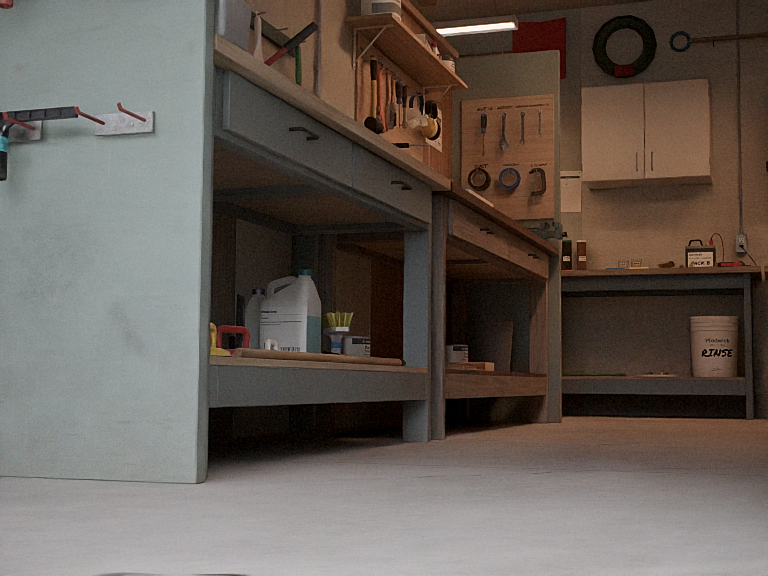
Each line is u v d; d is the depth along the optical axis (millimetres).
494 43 8058
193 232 2268
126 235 2316
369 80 4961
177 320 2263
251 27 3851
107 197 2337
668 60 7662
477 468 2705
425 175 3737
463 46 8129
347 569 1224
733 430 5146
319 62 4400
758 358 7325
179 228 2279
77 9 2398
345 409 4642
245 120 2538
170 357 2261
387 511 1782
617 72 7658
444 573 1204
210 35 2318
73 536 1467
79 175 2363
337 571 1211
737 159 7468
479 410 6099
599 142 7457
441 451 3374
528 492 2114
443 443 3827
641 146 7368
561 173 7828
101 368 2309
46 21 2420
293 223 3948
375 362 3471
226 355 2645
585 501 1959
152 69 2328
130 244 2311
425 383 3860
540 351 5912
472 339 5589
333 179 3054
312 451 3324
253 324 3604
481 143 6203
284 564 1255
